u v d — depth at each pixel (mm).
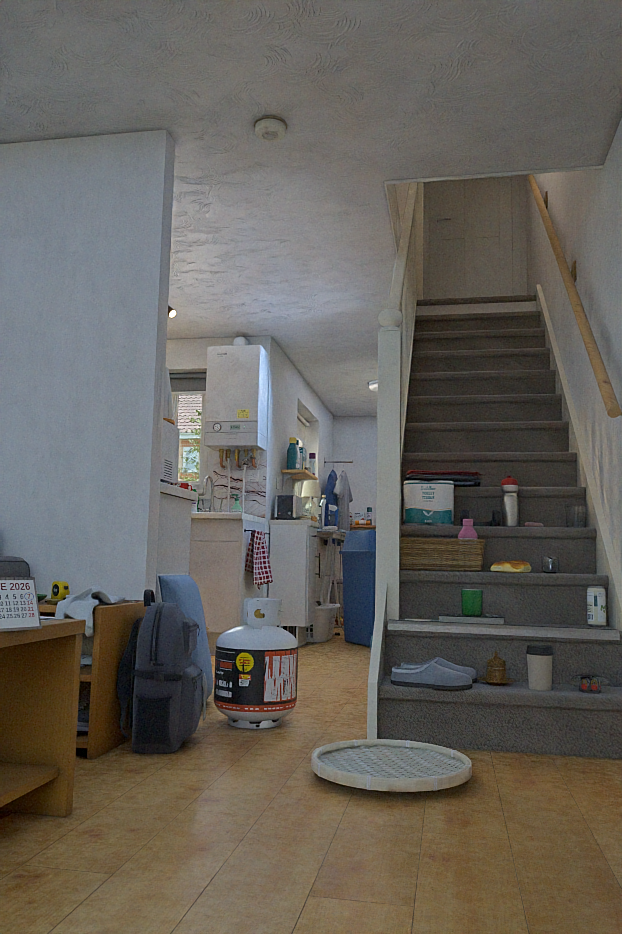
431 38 2425
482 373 4437
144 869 1483
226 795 1964
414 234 5211
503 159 3135
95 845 1602
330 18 2344
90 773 2138
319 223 3761
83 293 2950
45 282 2986
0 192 3074
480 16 2324
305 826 1745
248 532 5032
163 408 2939
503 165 3173
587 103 2746
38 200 3037
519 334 4875
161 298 2920
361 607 5674
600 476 3232
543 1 2257
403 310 4022
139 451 2828
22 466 2909
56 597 2682
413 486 3349
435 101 2751
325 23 2367
